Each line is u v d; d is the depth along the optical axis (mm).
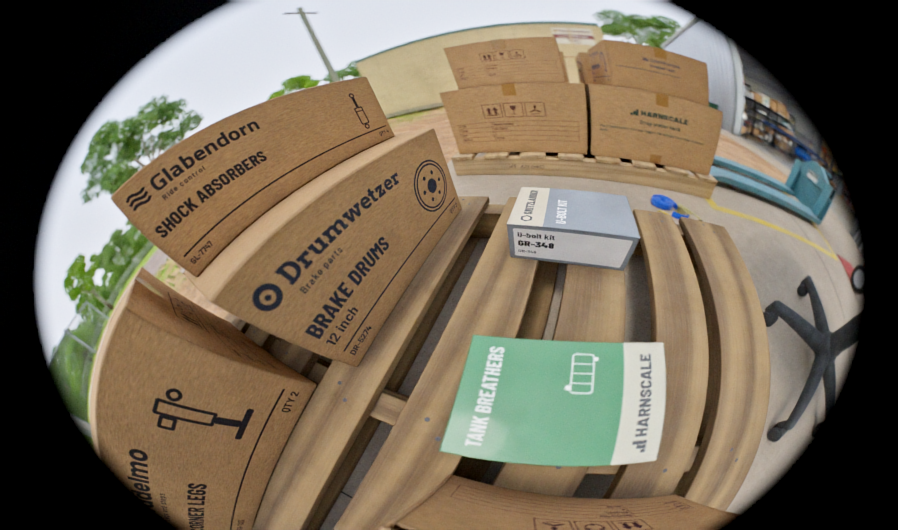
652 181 673
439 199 442
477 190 882
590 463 117
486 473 276
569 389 171
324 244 239
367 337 334
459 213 534
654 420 124
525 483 167
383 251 333
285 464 211
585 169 770
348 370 322
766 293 292
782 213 393
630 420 133
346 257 273
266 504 139
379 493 178
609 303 303
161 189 109
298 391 276
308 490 177
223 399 169
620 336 266
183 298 318
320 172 280
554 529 66
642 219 399
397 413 282
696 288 269
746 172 583
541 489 155
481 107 693
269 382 233
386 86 4337
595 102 513
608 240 291
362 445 332
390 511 155
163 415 89
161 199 114
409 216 369
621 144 627
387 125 341
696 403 163
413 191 362
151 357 100
